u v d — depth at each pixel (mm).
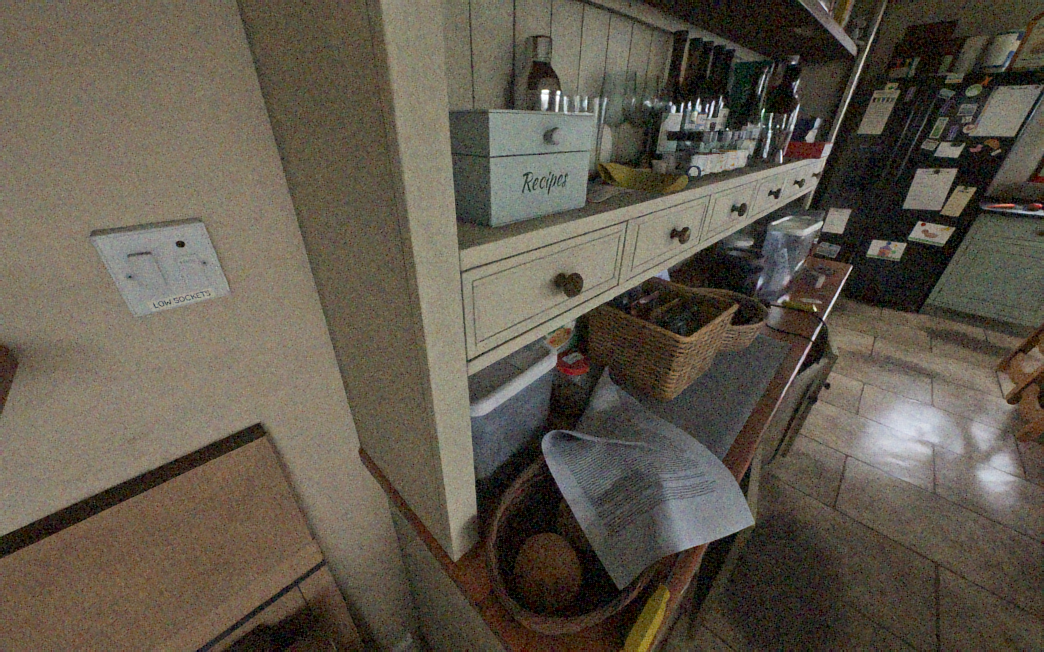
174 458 482
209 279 413
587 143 457
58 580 401
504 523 510
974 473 1723
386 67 233
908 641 1158
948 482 1678
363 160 298
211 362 475
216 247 438
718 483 588
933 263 2926
